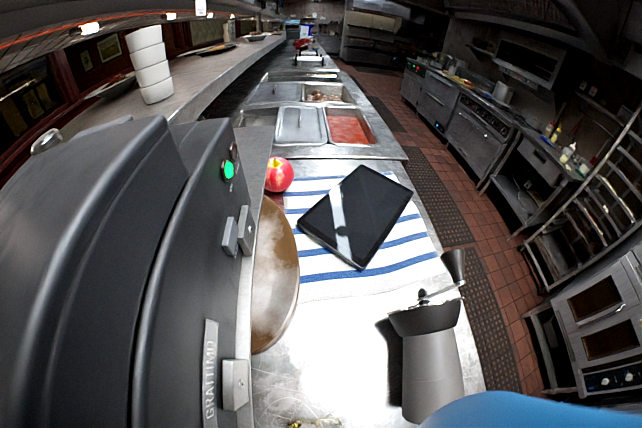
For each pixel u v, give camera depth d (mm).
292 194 451
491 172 1726
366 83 4298
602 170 761
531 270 1252
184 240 68
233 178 133
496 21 1535
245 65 589
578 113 927
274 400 187
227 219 120
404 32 5440
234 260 127
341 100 1069
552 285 923
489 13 1502
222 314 93
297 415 175
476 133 1804
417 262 355
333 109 815
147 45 208
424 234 401
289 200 439
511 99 1742
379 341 259
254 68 1358
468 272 1271
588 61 613
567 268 930
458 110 2035
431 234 403
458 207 1741
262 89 947
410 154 2264
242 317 120
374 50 5920
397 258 361
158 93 283
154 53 229
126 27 344
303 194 454
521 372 678
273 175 398
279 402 186
